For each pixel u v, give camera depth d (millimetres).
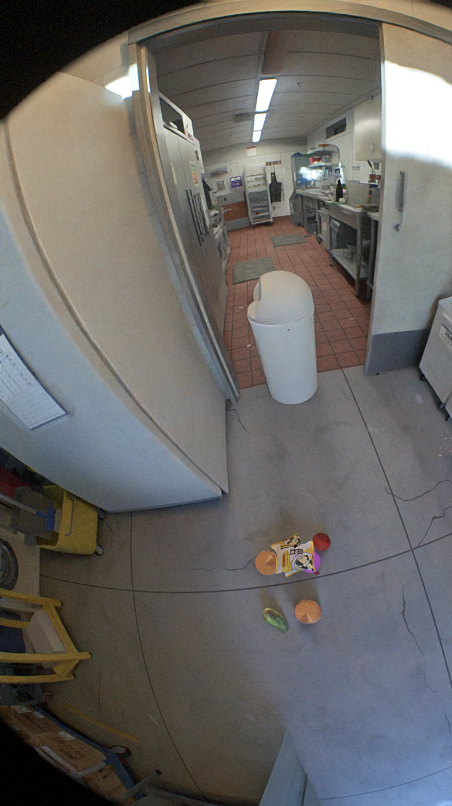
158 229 678
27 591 587
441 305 1153
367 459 1331
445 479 1232
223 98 863
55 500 936
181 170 830
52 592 747
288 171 4092
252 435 1448
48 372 340
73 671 435
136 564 987
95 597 822
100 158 221
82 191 226
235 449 1397
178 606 882
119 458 666
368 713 558
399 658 731
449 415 1389
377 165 1834
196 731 429
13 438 414
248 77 559
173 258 764
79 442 547
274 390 1496
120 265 476
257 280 2724
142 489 876
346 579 983
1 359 235
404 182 653
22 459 500
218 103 950
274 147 3445
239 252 3595
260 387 1664
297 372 1347
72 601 760
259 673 708
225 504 1209
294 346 1197
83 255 312
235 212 4660
